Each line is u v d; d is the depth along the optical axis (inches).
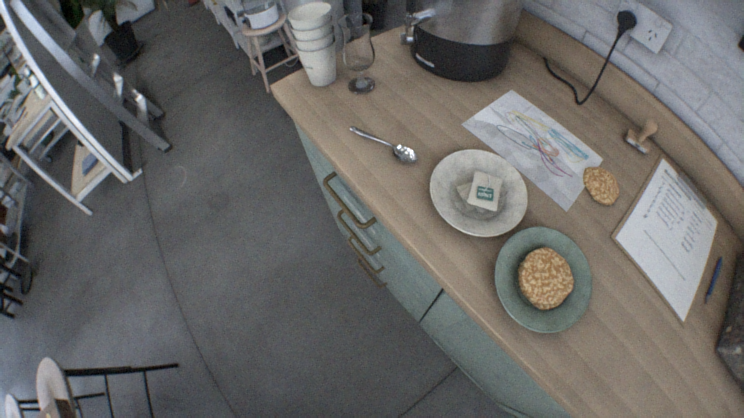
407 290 30.39
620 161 19.09
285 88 21.95
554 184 17.72
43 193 53.15
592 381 11.38
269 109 70.21
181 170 59.71
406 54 24.55
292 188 57.96
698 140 16.49
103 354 34.11
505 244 14.75
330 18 18.13
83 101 40.97
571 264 14.51
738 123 12.90
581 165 18.65
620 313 13.24
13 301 27.00
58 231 46.98
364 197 17.31
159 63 87.67
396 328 44.74
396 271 28.49
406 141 19.15
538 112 21.22
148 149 63.29
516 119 20.65
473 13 17.22
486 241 15.64
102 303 40.11
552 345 12.60
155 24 113.59
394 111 20.60
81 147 53.34
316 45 18.43
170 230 51.39
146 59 91.23
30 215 47.65
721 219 16.47
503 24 18.25
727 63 11.67
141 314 40.99
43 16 21.59
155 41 100.24
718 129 14.86
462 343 25.15
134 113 71.86
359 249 42.34
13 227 37.75
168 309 42.62
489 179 16.39
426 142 19.15
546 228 15.26
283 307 45.51
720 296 12.96
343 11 71.07
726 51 11.27
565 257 14.76
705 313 12.50
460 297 14.06
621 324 12.90
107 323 38.08
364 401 38.19
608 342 12.43
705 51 12.88
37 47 20.89
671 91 17.42
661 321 12.70
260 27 60.88
